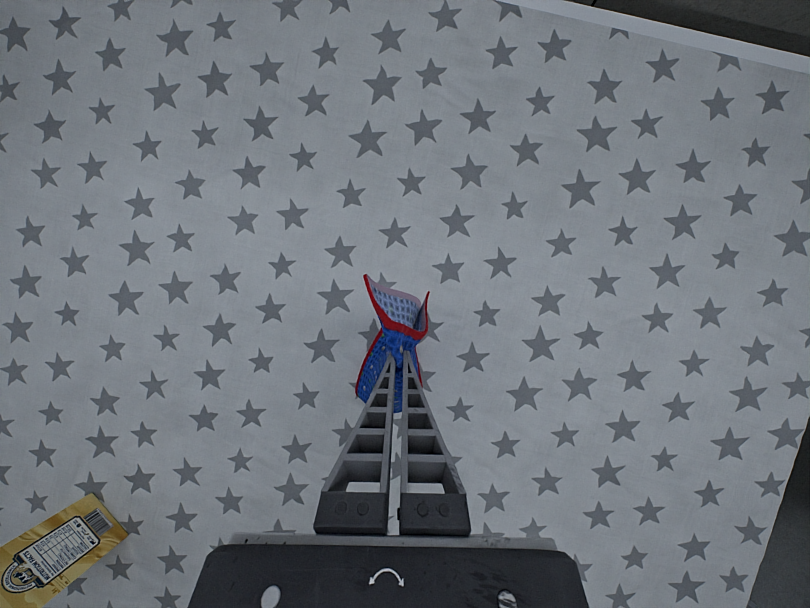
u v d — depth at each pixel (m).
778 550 1.100
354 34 0.335
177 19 0.339
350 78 0.338
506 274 0.345
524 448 0.356
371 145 0.341
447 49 0.333
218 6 0.337
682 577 0.360
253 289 0.354
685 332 0.344
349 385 0.358
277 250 0.351
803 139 0.329
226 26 0.338
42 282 0.360
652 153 0.334
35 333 0.364
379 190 0.344
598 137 0.334
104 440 0.370
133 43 0.342
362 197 0.345
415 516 0.106
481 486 0.360
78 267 0.358
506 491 0.360
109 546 0.352
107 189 0.352
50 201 0.355
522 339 0.349
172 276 0.356
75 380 0.366
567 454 0.355
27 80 0.347
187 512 0.372
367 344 0.354
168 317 0.359
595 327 0.346
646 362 0.347
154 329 0.360
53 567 0.307
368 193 0.344
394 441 0.360
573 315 0.346
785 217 0.334
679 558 0.359
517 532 0.362
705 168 0.333
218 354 0.360
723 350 0.344
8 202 0.356
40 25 0.344
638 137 0.333
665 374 0.347
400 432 0.359
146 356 0.362
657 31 0.327
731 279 0.339
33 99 0.348
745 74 0.327
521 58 0.332
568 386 0.351
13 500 0.377
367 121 0.340
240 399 0.362
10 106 0.350
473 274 0.346
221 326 0.358
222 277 0.354
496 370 0.352
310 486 0.366
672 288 0.341
